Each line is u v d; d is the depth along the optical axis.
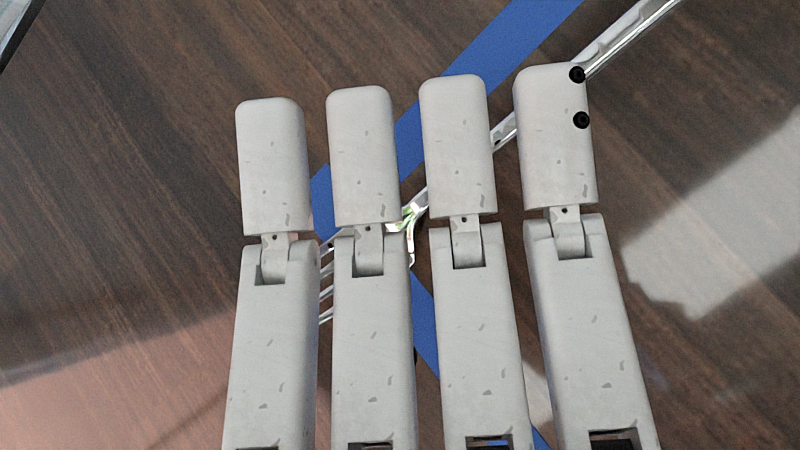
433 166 0.105
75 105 0.248
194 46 0.218
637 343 0.159
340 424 0.090
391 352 0.095
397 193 0.108
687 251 0.152
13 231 0.271
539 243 0.101
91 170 0.246
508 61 0.169
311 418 0.099
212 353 0.224
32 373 0.272
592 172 0.103
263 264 0.109
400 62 0.183
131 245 0.239
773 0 0.141
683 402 0.155
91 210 0.248
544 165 0.102
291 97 0.201
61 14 0.248
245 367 0.097
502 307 0.096
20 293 0.272
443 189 0.104
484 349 0.093
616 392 0.087
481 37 0.172
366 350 0.096
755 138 0.144
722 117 0.147
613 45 0.150
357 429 0.090
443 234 0.106
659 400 0.157
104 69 0.239
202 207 0.222
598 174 0.160
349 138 0.107
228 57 0.212
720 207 0.148
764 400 0.147
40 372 0.269
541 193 0.103
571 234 0.102
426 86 0.106
